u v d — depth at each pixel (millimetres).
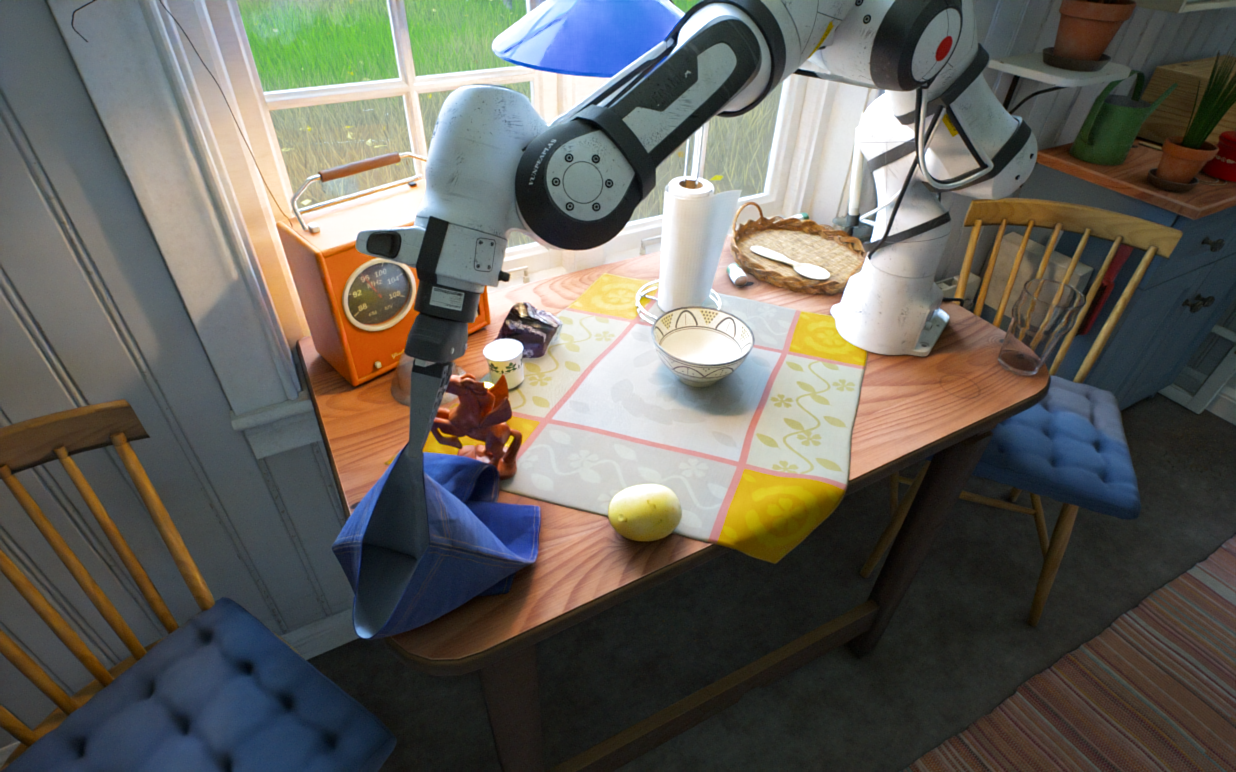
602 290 1252
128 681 896
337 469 877
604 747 1130
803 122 1438
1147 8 1610
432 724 1349
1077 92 1669
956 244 1798
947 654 1499
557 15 720
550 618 715
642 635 1515
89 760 820
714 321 1071
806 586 1630
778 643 1509
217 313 933
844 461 912
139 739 837
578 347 1107
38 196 772
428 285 604
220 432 1055
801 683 1437
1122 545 1756
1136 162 1644
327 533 1288
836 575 1657
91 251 829
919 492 1167
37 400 897
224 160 916
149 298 893
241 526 1179
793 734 1353
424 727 1344
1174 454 2037
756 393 1024
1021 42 1457
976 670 1471
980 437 1066
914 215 993
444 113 582
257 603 1303
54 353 878
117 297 873
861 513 1818
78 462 972
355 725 869
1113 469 1273
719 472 890
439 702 1384
